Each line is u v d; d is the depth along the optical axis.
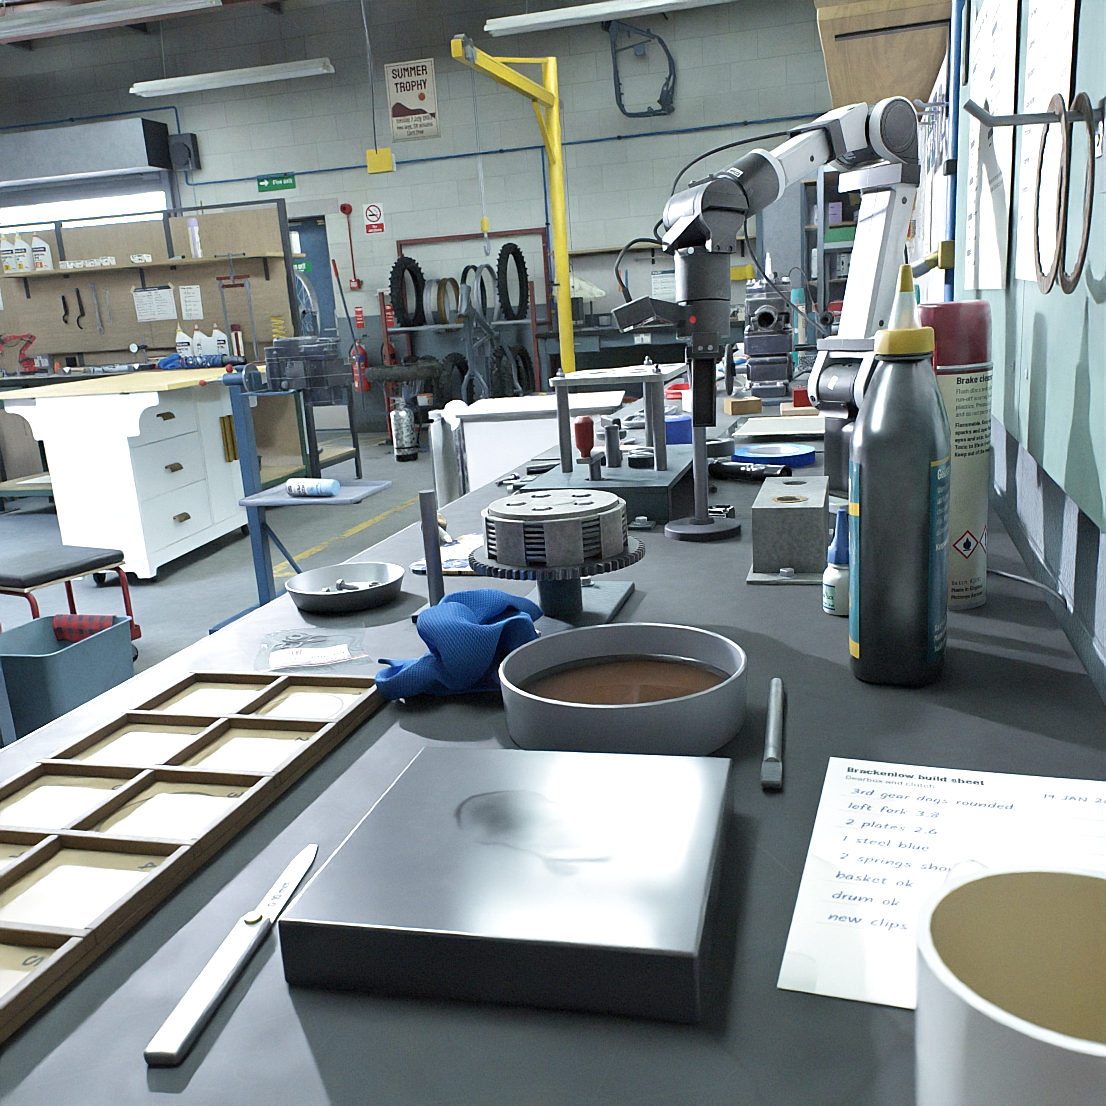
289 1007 0.424
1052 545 0.939
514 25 7.666
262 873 0.526
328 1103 0.371
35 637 3.328
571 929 0.409
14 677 3.013
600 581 0.986
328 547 5.484
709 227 1.087
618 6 7.466
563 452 1.368
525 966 0.408
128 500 4.782
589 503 0.861
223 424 5.562
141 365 6.586
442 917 0.423
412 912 0.428
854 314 1.256
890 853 0.503
